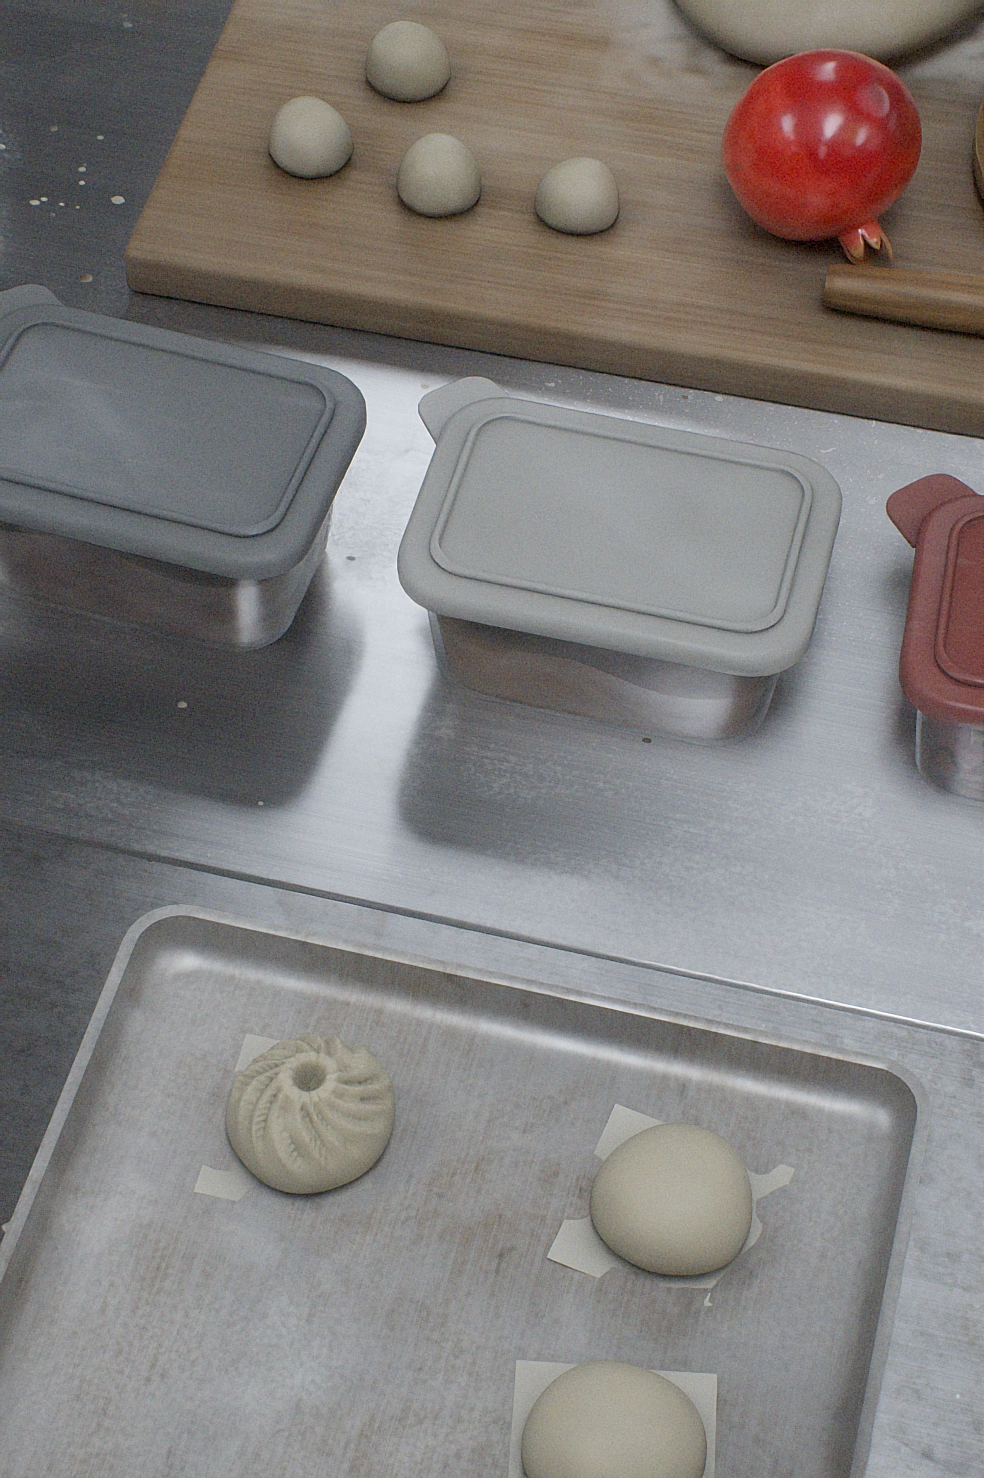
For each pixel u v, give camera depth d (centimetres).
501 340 137.4
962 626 118.2
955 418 135.0
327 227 139.8
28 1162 111.2
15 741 123.6
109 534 120.6
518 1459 103.8
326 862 120.1
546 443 123.9
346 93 145.8
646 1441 100.7
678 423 136.0
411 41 143.9
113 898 118.8
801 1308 107.8
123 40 152.0
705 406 136.7
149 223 139.6
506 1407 105.1
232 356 126.8
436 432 125.3
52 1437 104.0
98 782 122.4
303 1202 110.0
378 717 124.9
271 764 123.2
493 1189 110.6
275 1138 108.3
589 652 122.3
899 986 117.1
